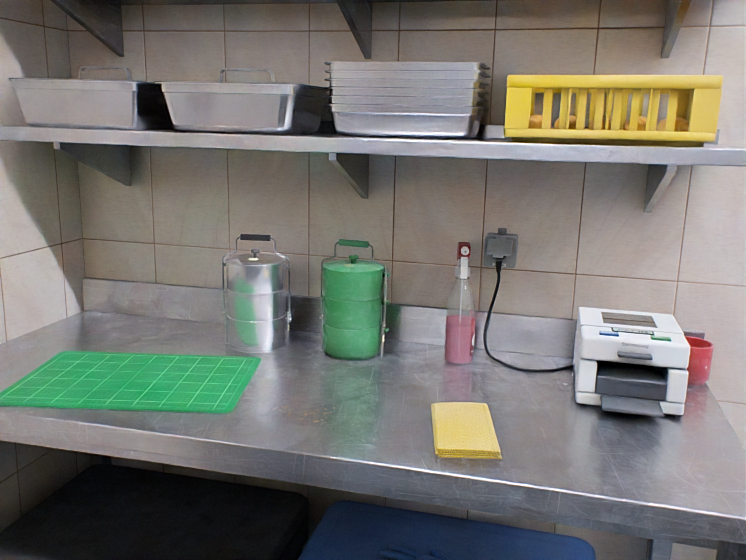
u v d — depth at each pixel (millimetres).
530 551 1518
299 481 1216
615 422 1292
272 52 1689
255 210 1782
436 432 1189
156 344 1663
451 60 1592
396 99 1413
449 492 1096
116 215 1882
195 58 1739
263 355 1603
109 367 1501
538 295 1651
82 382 1416
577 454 1164
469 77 1370
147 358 1560
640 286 1591
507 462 1131
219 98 1448
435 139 1420
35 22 1701
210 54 1728
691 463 1146
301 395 1379
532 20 1534
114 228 1892
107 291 1902
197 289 1834
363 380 1465
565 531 1753
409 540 1545
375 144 1368
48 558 1458
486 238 1602
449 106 1379
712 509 1012
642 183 1546
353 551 1502
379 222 1709
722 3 1442
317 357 1598
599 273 1607
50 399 1331
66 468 1936
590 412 1333
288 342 1669
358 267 1548
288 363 1555
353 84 1428
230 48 1712
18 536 1536
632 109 1259
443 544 1534
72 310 1906
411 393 1402
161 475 1792
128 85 1486
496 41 1560
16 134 1559
